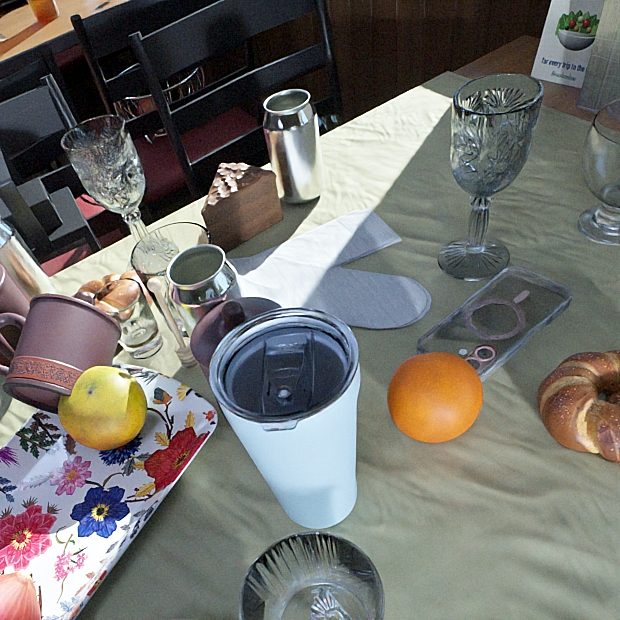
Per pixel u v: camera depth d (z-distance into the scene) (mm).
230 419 291
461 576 373
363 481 431
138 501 456
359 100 1345
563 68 700
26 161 983
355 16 1194
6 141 853
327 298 555
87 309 466
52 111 852
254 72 974
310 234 622
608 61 612
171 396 500
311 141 602
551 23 684
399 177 660
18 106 827
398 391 397
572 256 527
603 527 374
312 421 273
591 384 409
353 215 627
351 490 382
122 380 457
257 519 430
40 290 618
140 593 413
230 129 1375
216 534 429
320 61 1009
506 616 353
